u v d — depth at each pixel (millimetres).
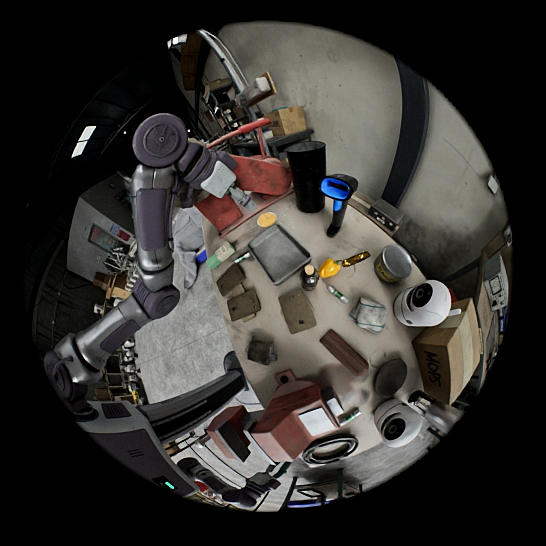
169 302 223
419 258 631
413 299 118
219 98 875
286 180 342
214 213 376
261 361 210
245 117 1395
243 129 230
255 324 277
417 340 115
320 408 100
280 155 1166
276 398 167
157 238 147
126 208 2243
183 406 219
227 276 348
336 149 812
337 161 924
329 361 191
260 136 269
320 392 144
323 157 197
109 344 85
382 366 133
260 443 63
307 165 213
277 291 294
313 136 890
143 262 148
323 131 740
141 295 175
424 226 472
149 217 118
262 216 397
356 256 251
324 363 192
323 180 170
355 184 156
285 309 256
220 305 331
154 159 72
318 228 328
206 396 332
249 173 279
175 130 62
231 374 571
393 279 182
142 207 102
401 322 153
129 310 146
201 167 124
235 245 410
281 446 56
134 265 1842
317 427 81
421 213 452
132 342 1485
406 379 94
